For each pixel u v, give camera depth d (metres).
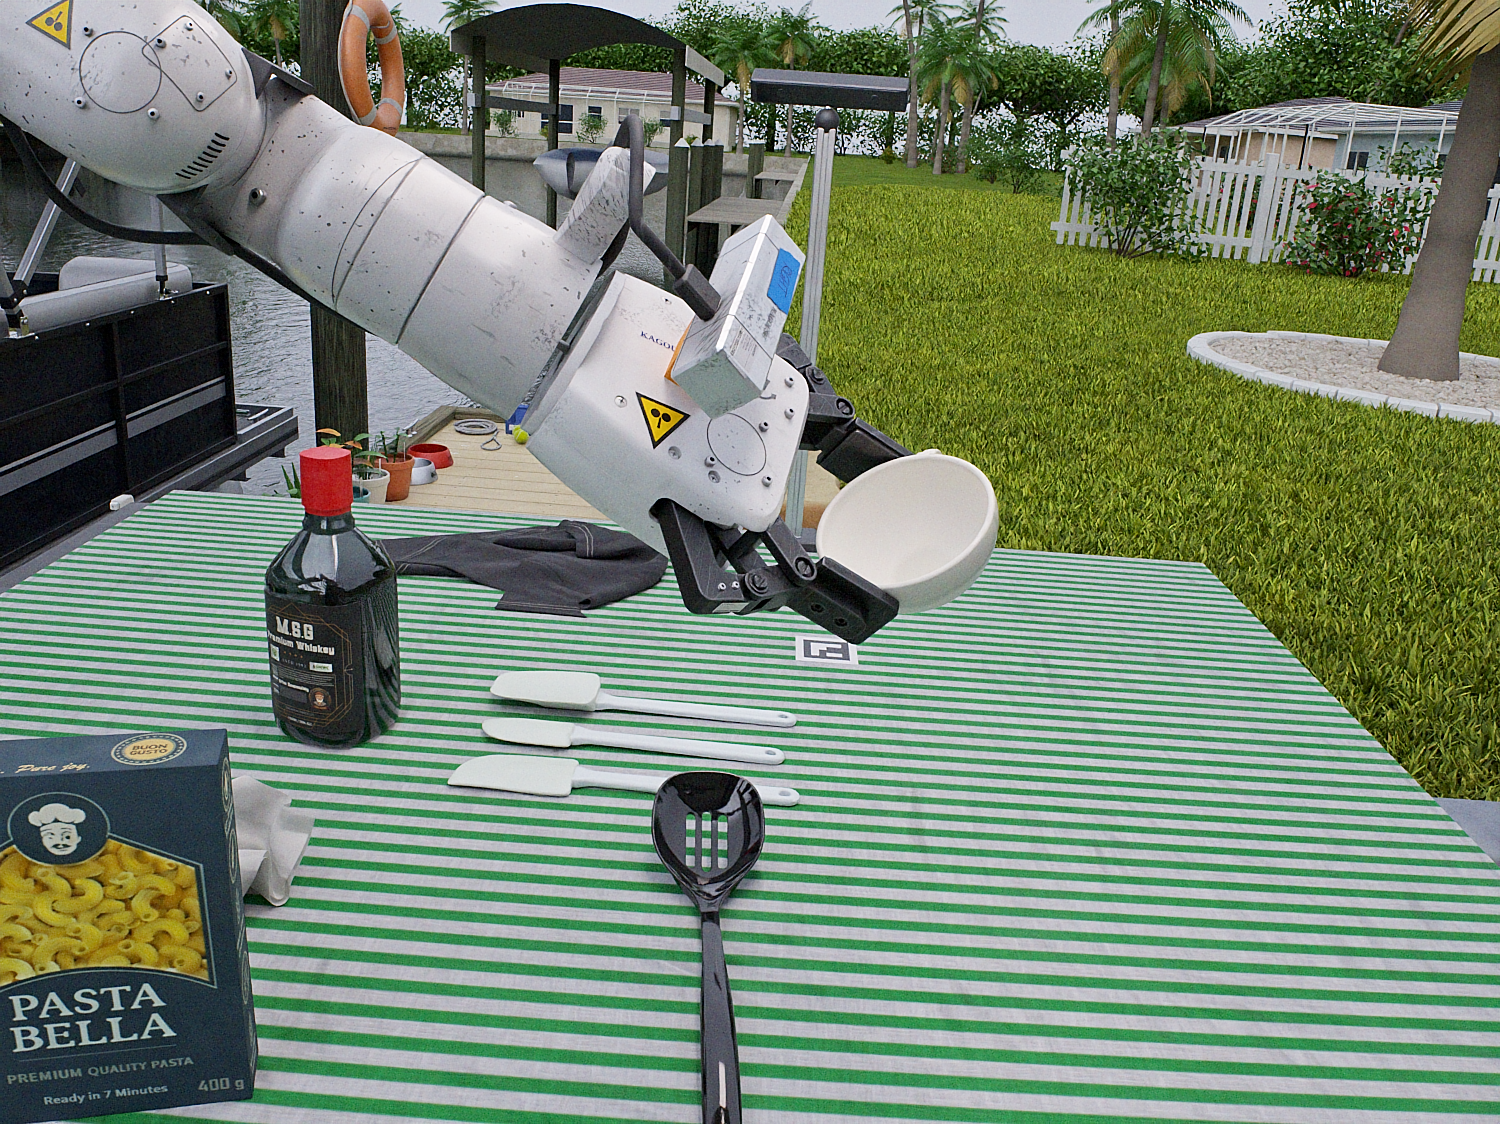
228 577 1.248
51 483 3.802
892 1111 0.618
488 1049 0.640
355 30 4.313
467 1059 0.632
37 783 0.511
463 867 0.796
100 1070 0.566
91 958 0.545
